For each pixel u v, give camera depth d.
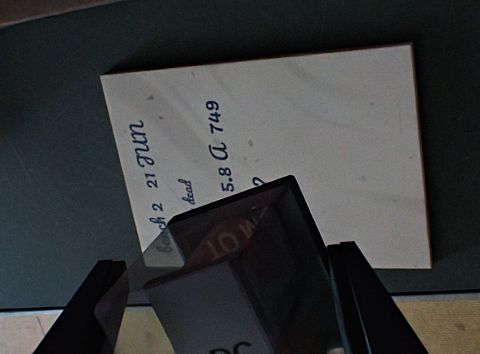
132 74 0.343
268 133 0.333
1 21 0.334
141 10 0.336
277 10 0.316
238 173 0.345
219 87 0.332
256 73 0.324
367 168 0.324
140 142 0.356
